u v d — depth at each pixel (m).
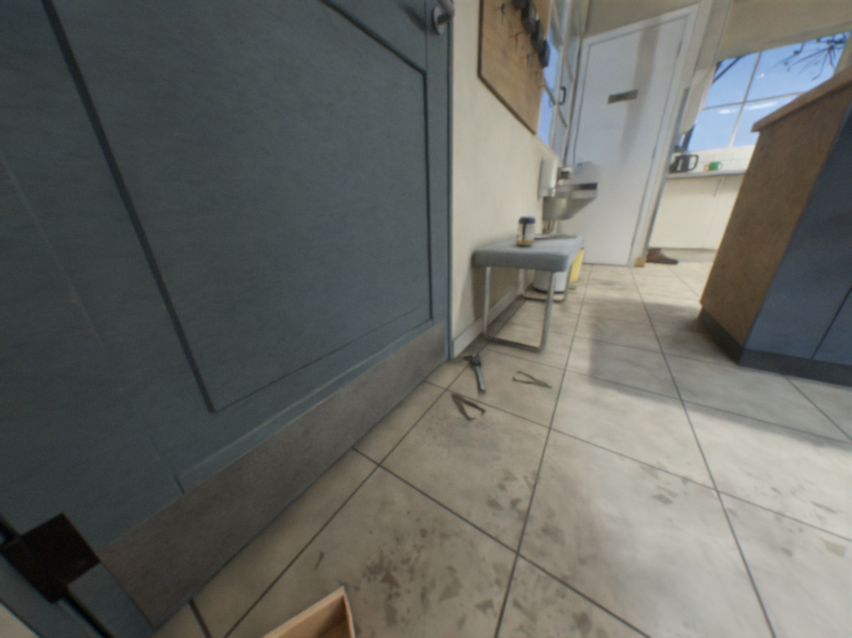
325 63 0.442
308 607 0.397
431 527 0.495
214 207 0.349
